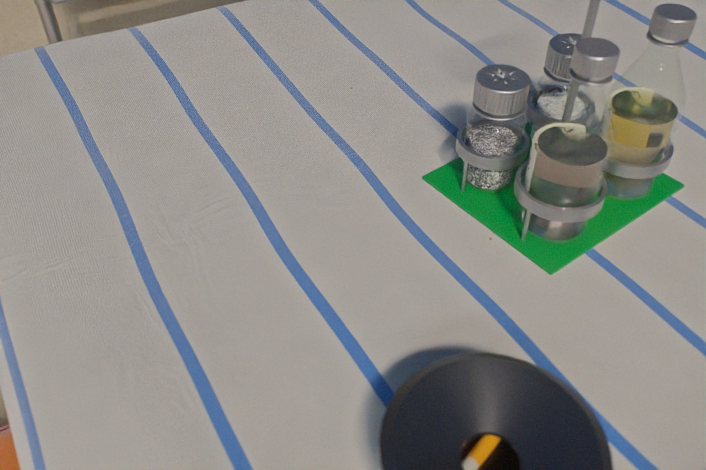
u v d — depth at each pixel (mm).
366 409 384
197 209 504
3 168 532
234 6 717
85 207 496
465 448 363
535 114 524
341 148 558
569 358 409
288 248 475
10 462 649
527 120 585
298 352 412
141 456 350
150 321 420
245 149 557
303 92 617
